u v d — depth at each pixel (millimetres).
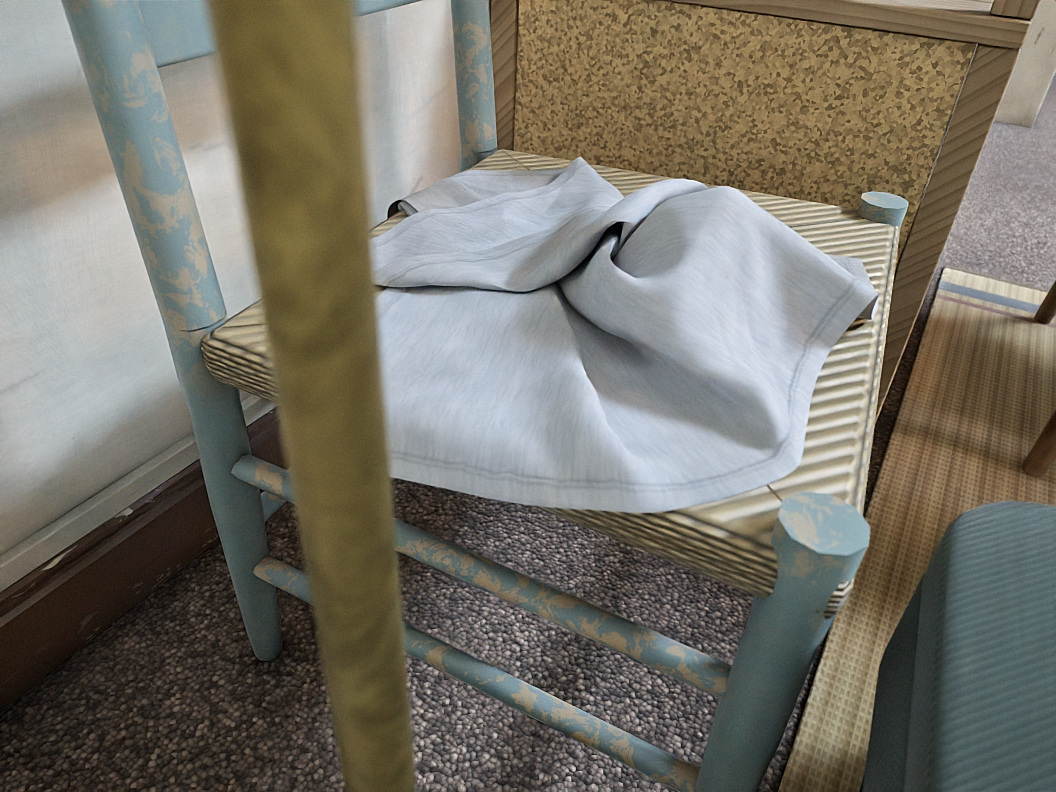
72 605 553
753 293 375
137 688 550
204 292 394
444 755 521
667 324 353
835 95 615
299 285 115
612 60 692
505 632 604
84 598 561
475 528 693
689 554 310
